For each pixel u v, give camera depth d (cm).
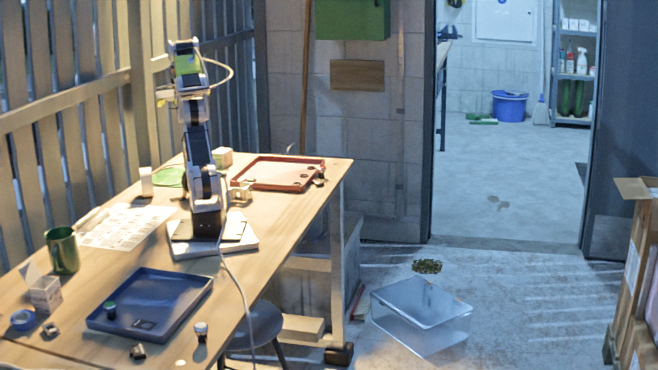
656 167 285.5
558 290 285.5
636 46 271.6
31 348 108.4
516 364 231.9
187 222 160.5
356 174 336.1
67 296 127.3
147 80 209.5
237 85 315.0
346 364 234.4
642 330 187.8
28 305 122.4
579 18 567.1
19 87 154.6
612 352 213.7
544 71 593.3
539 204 390.1
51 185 173.4
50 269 139.1
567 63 554.5
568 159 478.8
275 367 235.2
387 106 320.1
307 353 244.5
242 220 161.7
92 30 187.1
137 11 199.8
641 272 193.2
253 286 134.2
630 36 271.3
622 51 275.2
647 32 267.2
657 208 183.9
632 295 199.0
